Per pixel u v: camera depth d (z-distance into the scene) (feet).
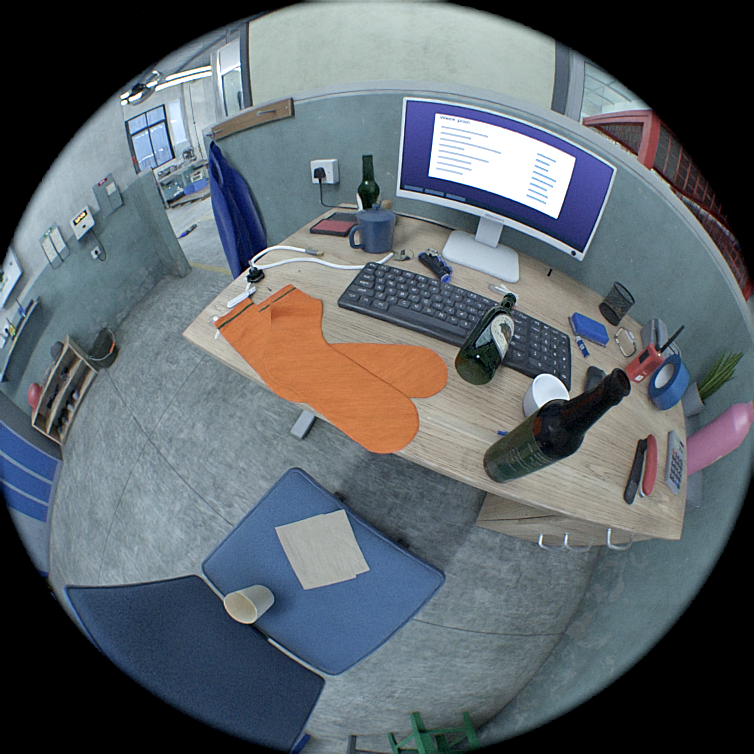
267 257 1.792
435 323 1.317
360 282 1.474
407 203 2.107
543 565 2.389
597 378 1.098
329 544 1.515
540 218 1.243
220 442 3.406
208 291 5.271
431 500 3.065
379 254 1.760
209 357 4.219
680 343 1.239
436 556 2.661
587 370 1.219
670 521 0.601
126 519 2.436
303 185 2.305
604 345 1.355
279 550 1.467
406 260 1.722
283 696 0.439
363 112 1.326
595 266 1.564
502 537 2.723
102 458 2.937
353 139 1.633
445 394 1.180
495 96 0.779
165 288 5.600
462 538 2.771
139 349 4.401
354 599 1.327
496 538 2.726
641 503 0.767
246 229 3.024
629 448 0.969
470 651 1.746
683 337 1.165
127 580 1.722
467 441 1.063
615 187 0.843
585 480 0.918
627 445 0.981
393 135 1.489
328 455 3.382
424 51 0.645
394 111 1.248
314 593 1.337
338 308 1.458
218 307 1.506
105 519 2.272
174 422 3.523
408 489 3.150
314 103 1.288
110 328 4.656
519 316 1.351
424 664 1.687
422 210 2.110
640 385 1.201
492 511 2.495
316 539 1.529
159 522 2.584
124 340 4.604
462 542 2.741
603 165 0.625
